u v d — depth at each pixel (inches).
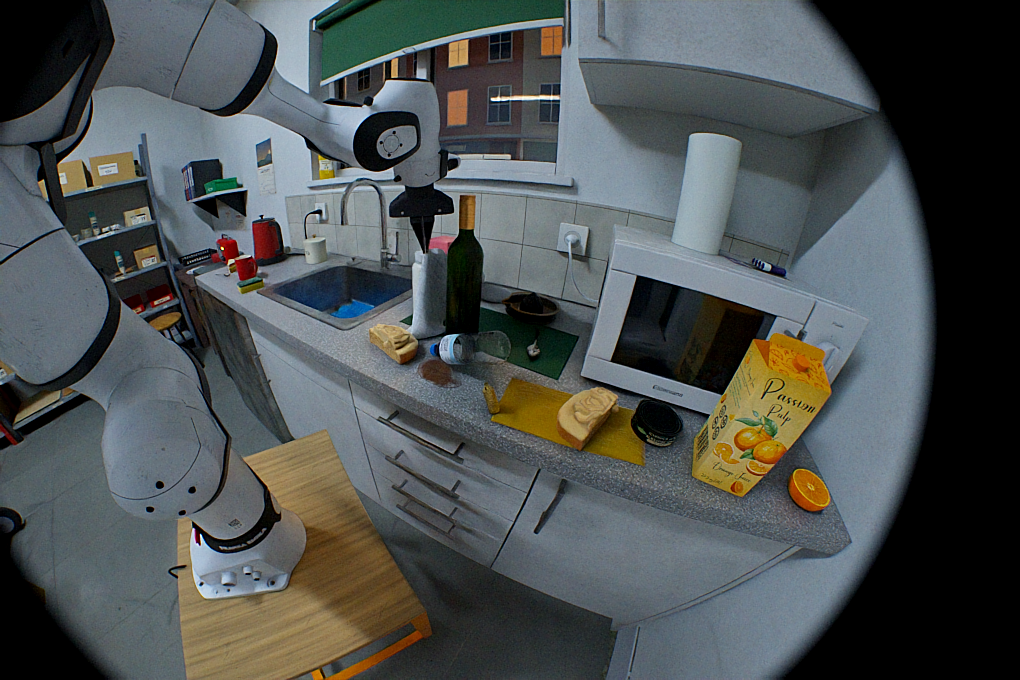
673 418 14.34
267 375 40.87
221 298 36.20
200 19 4.45
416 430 22.89
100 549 22.64
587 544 17.99
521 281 36.24
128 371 7.21
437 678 19.91
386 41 32.14
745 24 7.18
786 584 7.64
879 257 7.22
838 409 9.40
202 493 6.41
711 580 12.44
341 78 39.07
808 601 5.56
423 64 33.89
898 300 5.83
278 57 40.95
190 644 7.32
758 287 10.82
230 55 5.89
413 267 25.85
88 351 5.07
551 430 15.74
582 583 20.88
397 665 21.16
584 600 22.28
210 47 5.24
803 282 12.37
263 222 45.20
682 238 17.18
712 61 9.61
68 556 18.74
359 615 11.27
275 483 18.77
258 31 6.22
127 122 49.93
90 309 5.04
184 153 70.81
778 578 8.49
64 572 16.39
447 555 35.63
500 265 36.91
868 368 7.60
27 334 3.30
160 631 17.05
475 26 25.84
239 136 58.76
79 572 17.81
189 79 5.64
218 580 10.60
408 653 22.63
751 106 11.87
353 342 24.49
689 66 10.70
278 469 19.99
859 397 7.88
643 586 16.59
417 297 24.51
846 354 8.08
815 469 9.28
